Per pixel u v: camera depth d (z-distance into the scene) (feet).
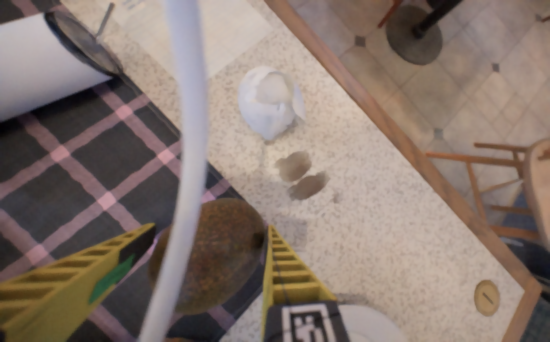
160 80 0.609
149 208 0.548
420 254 0.711
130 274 0.517
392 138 0.758
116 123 0.560
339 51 3.589
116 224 0.527
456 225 0.763
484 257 0.769
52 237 0.494
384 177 0.727
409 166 0.758
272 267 0.317
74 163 0.525
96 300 0.277
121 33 0.606
